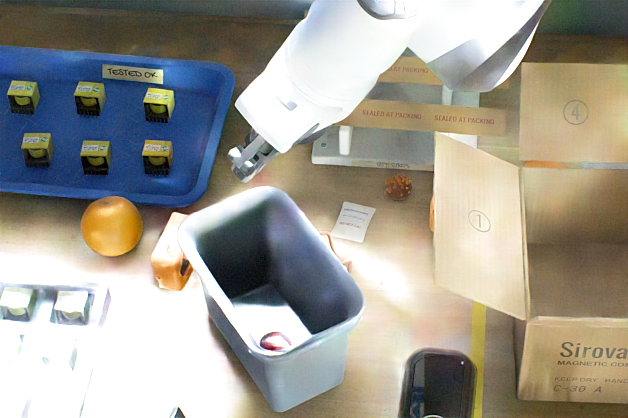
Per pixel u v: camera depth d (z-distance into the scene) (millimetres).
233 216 1567
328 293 1516
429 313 1627
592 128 1586
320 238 1521
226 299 1482
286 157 1796
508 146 1799
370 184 1762
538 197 1625
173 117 1846
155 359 1594
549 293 1632
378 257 1684
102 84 1838
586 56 1906
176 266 1616
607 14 1932
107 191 1721
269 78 1292
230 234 1578
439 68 1299
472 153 1563
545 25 1958
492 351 1590
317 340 1446
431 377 1536
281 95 1288
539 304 1621
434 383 1531
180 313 1636
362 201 1743
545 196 1623
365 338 1606
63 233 1721
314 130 1309
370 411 1541
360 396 1554
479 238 1486
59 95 1878
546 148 1588
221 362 1589
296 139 1285
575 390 1525
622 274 1647
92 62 1882
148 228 1723
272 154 1416
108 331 1606
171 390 1566
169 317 1633
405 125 1750
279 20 1970
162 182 1770
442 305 1634
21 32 1966
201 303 1645
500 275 1468
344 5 1203
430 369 1543
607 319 1331
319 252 1518
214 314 1602
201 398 1558
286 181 1769
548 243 1681
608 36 1932
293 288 1598
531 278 1647
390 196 1736
